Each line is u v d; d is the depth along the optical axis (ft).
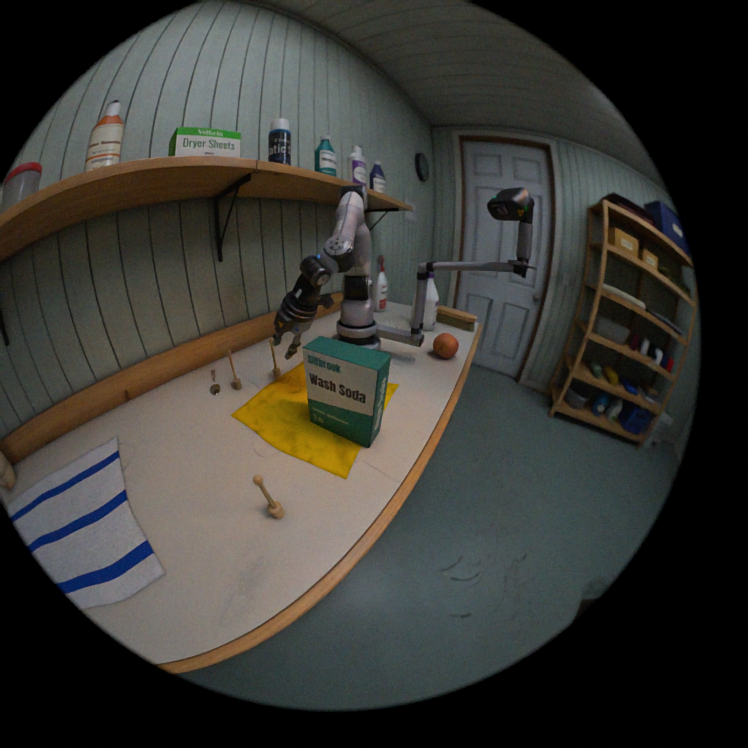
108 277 1.103
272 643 0.851
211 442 1.168
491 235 5.270
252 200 1.904
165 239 1.406
